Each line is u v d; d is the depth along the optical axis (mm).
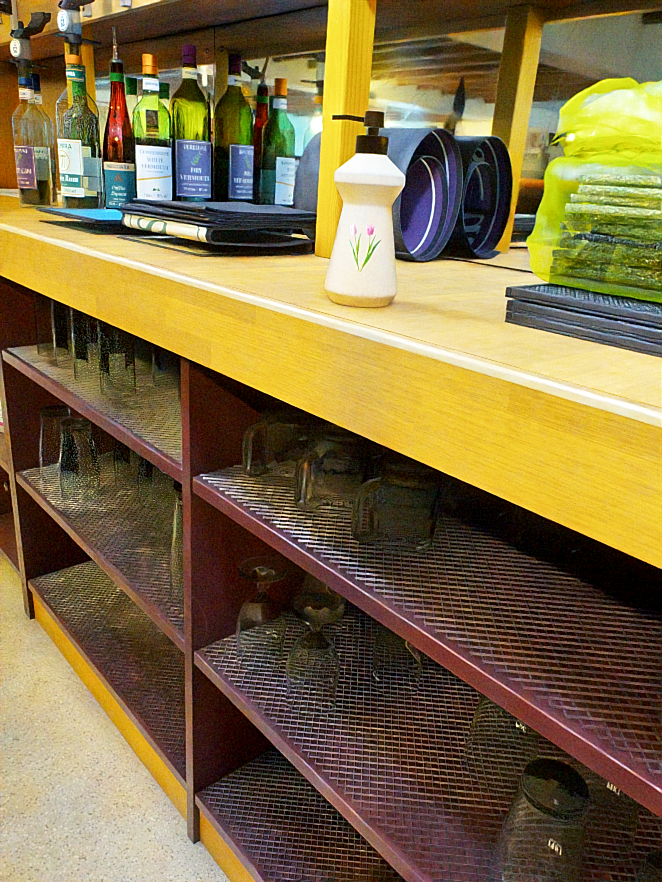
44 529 1639
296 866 1009
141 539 1305
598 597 705
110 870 1107
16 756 1305
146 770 1294
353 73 941
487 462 497
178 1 1287
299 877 997
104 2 1350
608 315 582
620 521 428
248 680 961
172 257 929
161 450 986
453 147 1061
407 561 747
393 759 847
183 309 781
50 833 1161
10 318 1437
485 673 584
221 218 949
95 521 1355
